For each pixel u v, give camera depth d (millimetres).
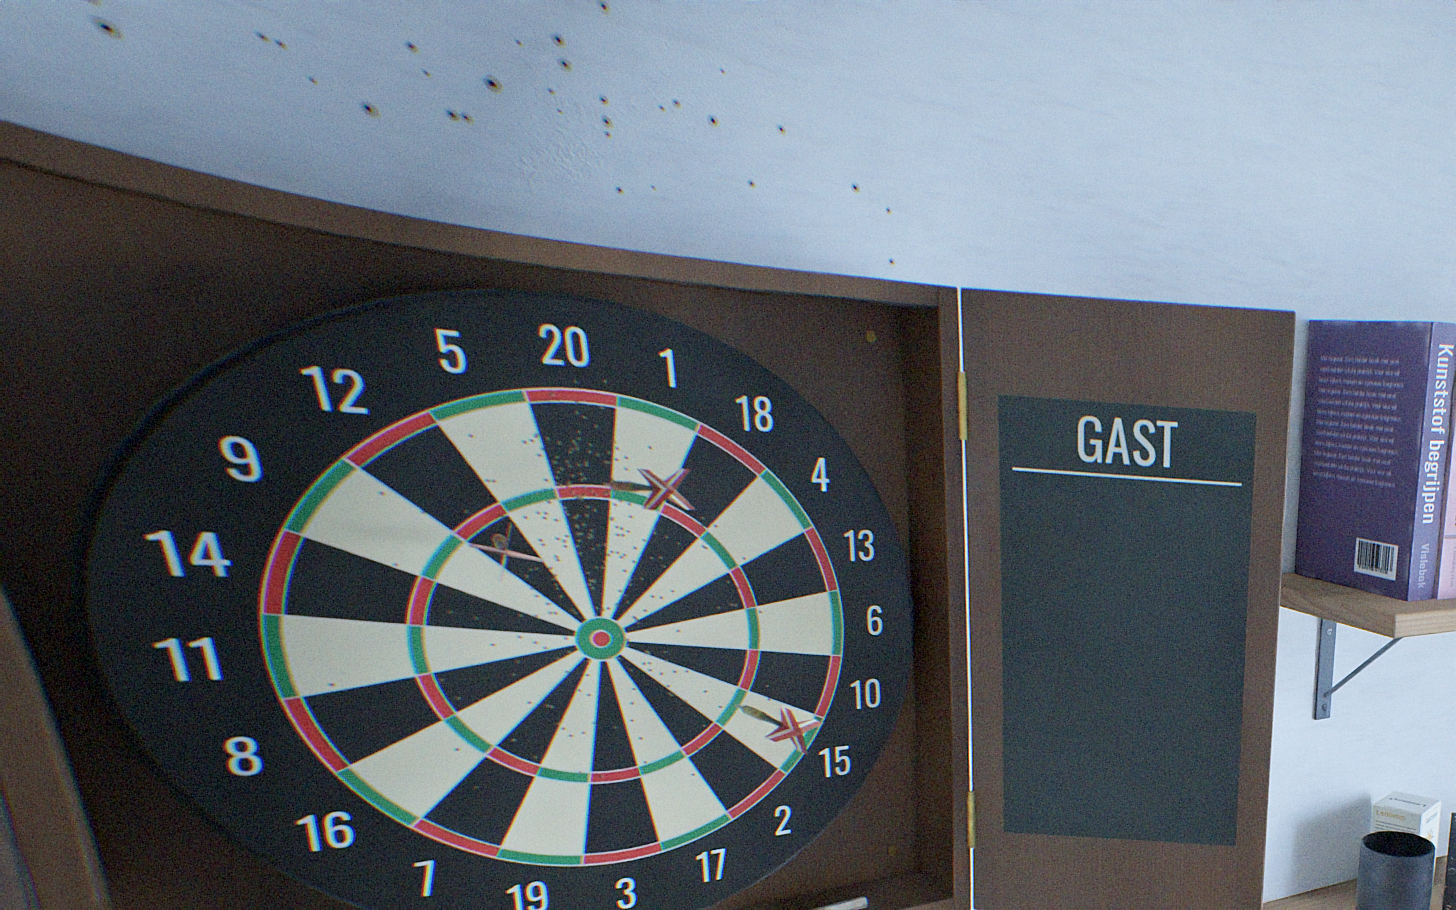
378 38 819
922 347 997
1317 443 1288
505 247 798
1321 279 1281
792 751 1018
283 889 880
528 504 866
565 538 884
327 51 809
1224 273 1209
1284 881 1470
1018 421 997
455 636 861
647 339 884
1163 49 1116
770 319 964
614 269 833
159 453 768
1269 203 1221
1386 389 1202
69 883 771
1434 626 1182
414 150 835
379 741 853
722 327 945
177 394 768
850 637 1023
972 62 1020
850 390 1012
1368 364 1216
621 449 891
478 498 849
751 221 951
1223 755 1073
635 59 888
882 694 1051
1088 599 1036
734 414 929
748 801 1007
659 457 906
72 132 772
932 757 1099
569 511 882
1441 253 1370
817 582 995
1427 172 1330
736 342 953
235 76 794
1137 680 1055
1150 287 1165
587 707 920
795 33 940
